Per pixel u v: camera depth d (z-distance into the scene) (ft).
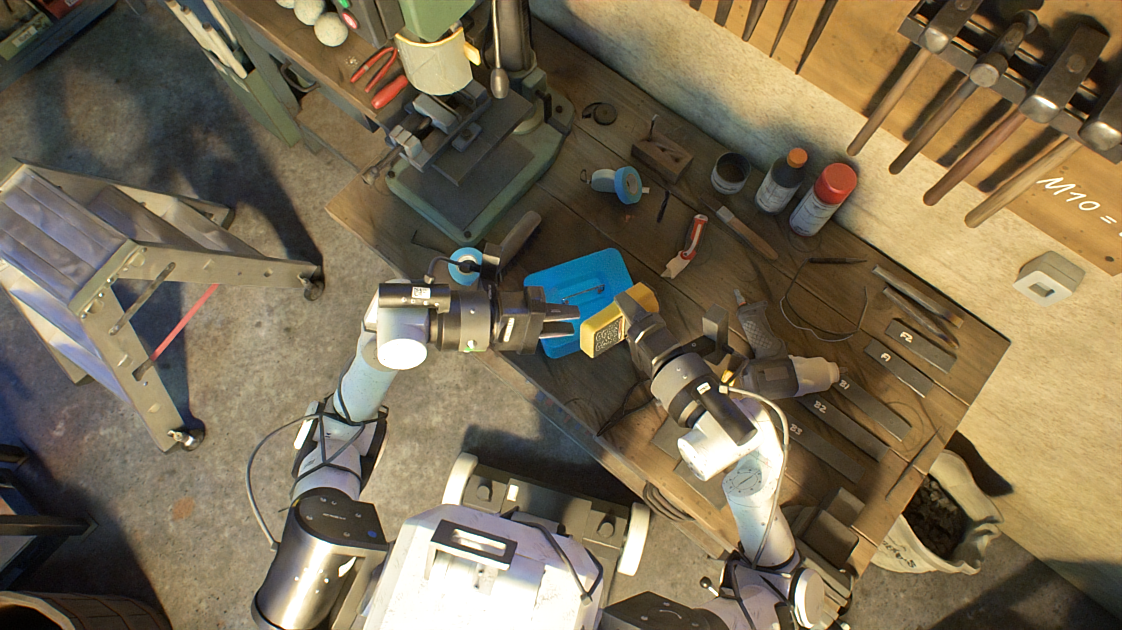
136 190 6.535
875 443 4.288
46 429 7.267
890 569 6.474
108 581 6.787
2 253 5.219
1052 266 3.702
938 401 4.387
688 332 4.547
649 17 4.508
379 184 4.911
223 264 6.167
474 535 2.384
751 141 4.787
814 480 4.241
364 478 3.492
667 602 2.766
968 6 2.645
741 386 4.362
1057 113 2.520
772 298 4.615
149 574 6.805
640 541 6.246
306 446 3.388
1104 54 2.729
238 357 7.498
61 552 6.876
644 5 4.451
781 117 4.390
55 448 7.204
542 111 4.899
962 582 6.718
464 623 2.574
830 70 3.743
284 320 7.627
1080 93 2.680
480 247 4.750
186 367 7.468
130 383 5.939
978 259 4.172
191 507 7.004
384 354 3.036
